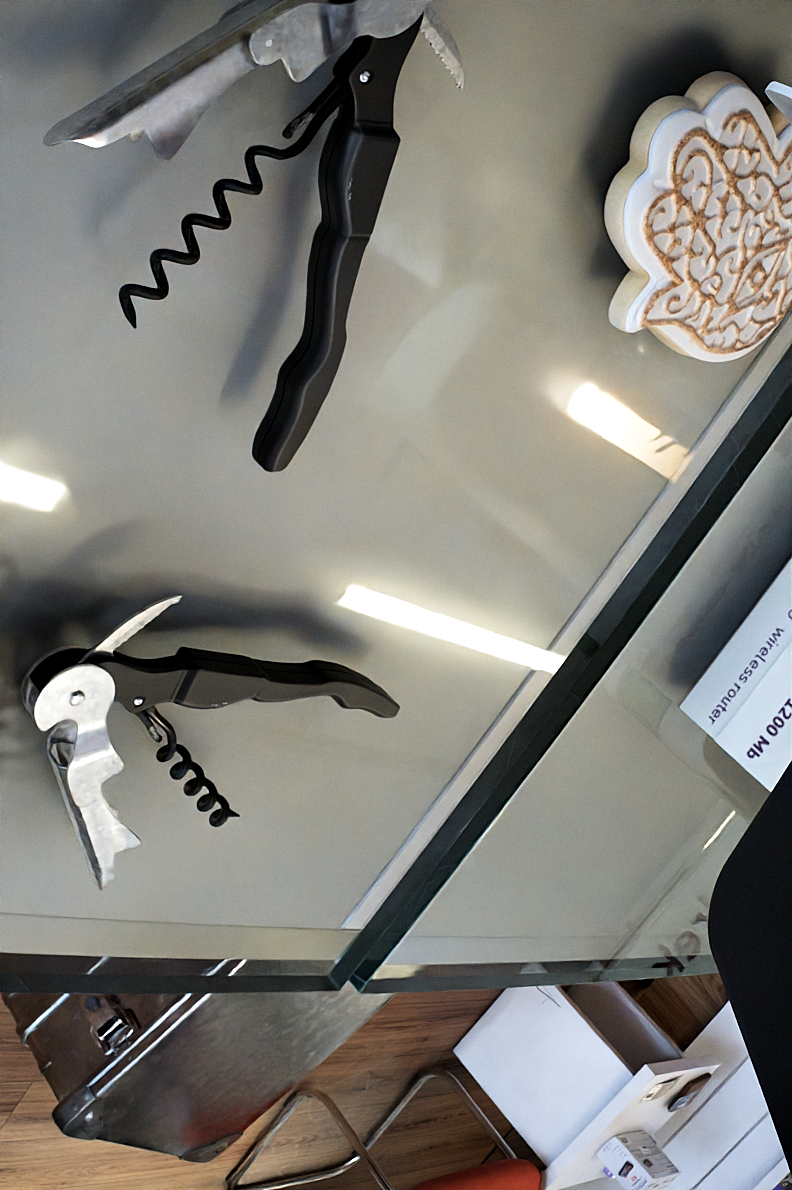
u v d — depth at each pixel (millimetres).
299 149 250
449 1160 3714
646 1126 3063
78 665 295
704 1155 3356
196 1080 1800
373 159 260
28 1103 2230
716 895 91
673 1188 3386
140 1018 1716
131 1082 1701
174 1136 1868
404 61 252
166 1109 1803
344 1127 2693
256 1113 1975
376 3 238
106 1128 1739
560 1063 2984
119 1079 1679
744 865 89
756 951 84
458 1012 3059
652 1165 2908
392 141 260
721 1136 3340
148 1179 2680
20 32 222
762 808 89
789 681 478
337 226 268
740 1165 3283
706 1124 3377
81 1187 2534
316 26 231
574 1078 2951
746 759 481
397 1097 3171
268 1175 3025
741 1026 83
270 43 227
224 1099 1885
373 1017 2808
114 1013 1713
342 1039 1985
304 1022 1878
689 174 319
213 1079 1827
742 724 486
